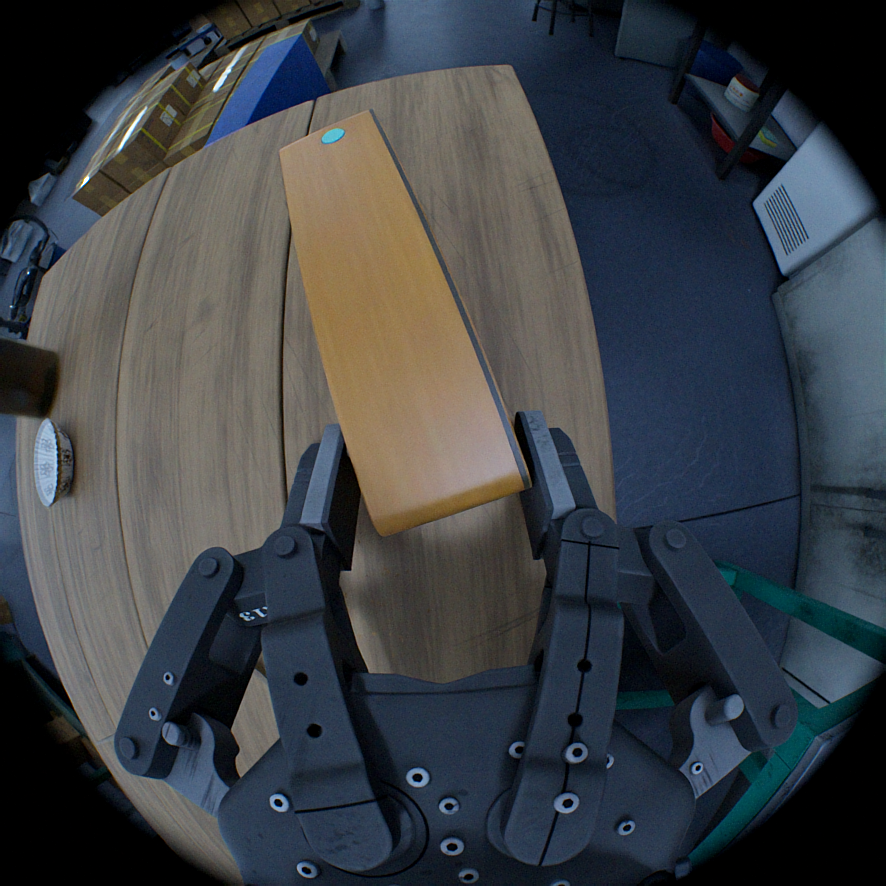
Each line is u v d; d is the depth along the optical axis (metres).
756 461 0.788
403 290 0.092
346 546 0.091
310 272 0.096
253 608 0.072
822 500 0.638
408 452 0.090
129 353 0.187
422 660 0.154
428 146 0.168
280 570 0.068
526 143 0.161
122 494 0.182
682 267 0.839
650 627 0.072
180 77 0.635
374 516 0.090
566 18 0.936
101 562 0.184
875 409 0.421
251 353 0.172
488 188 0.162
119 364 0.190
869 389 0.436
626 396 0.847
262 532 0.166
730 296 0.816
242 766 0.163
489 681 0.053
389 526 0.091
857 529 0.481
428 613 0.155
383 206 0.095
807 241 0.593
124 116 0.653
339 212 0.097
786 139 0.595
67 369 0.202
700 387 0.821
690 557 0.064
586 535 0.070
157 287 0.187
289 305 0.171
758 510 0.779
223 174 0.188
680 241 0.842
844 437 0.547
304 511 0.080
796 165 0.486
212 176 0.189
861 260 0.359
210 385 0.175
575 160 0.891
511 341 0.157
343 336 0.094
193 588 0.063
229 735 0.051
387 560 0.158
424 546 0.157
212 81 0.782
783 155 0.601
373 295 0.093
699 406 0.820
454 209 0.164
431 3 1.044
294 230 0.098
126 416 0.184
